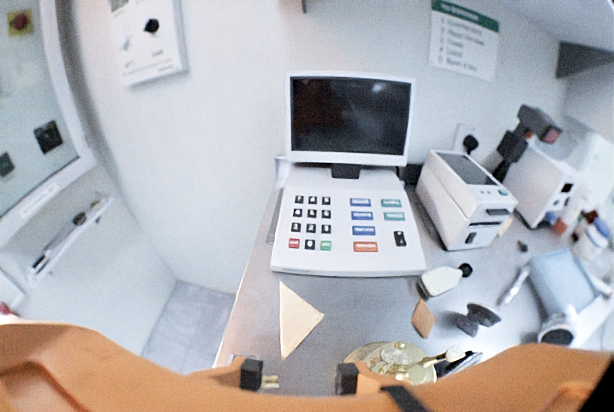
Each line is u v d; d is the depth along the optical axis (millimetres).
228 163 553
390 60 336
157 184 660
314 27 330
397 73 348
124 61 378
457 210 257
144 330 785
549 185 198
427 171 367
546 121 153
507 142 269
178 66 380
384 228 297
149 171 631
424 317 188
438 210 316
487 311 128
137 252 849
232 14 332
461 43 264
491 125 340
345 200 347
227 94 440
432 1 235
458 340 147
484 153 386
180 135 525
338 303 236
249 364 71
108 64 417
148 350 728
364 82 300
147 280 894
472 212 219
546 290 116
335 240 295
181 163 583
